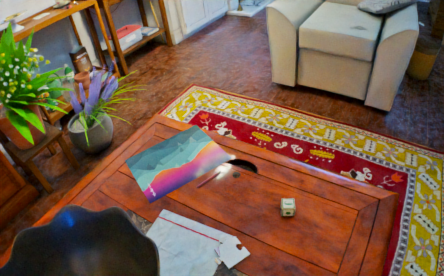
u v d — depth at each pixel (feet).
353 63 5.130
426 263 3.071
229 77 7.124
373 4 5.216
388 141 4.790
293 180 2.559
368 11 5.485
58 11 5.804
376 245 1.963
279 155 2.819
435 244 3.228
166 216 2.432
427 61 5.808
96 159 5.427
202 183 2.643
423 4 10.868
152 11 8.764
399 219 3.627
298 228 2.191
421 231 3.417
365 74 5.121
